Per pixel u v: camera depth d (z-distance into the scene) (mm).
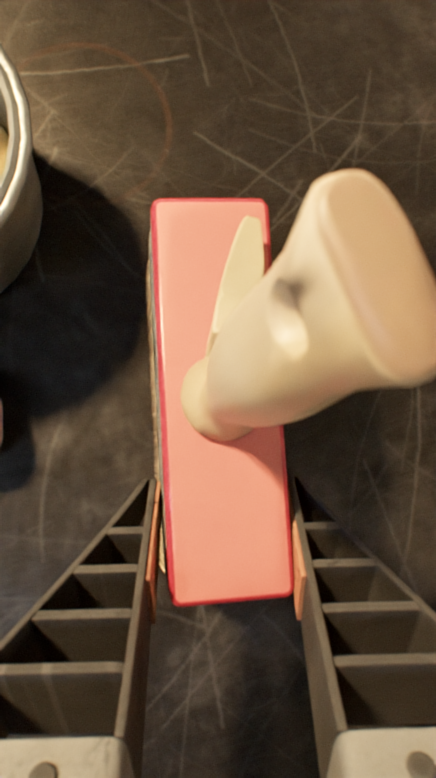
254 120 236
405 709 121
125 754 100
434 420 233
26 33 228
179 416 143
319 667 116
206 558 140
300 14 244
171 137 231
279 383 69
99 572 132
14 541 207
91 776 94
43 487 210
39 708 118
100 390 217
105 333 219
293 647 216
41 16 229
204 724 209
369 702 119
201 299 147
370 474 227
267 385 72
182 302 146
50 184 222
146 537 142
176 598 139
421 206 242
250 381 75
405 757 96
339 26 246
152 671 208
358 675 113
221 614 213
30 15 229
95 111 228
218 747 208
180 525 140
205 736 208
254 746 210
